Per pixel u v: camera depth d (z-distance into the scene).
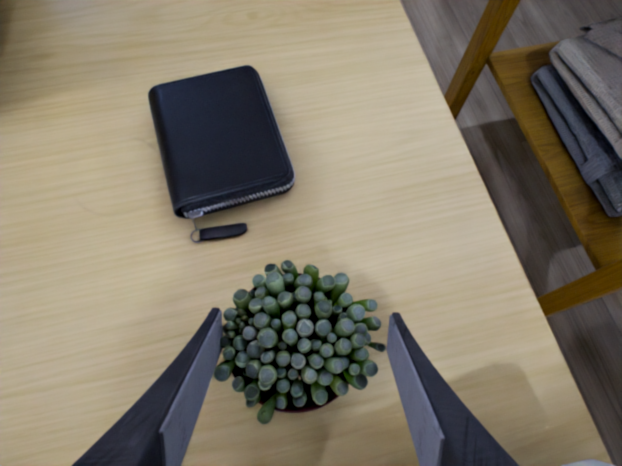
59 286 0.257
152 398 0.128
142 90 0.317
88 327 0.248
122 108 0.310
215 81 0.294
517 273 0.270
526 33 1.411
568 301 0.869
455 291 0.264
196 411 0.152
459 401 0.131
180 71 0.326
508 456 0.110
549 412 0.238
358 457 0.226
